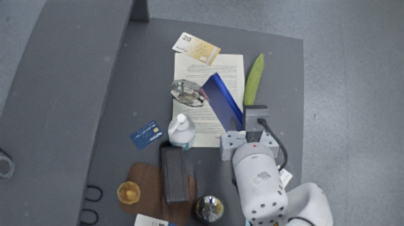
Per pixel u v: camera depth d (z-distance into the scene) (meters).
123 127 0.955
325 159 1.824
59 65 0.756
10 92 0.727
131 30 1.080
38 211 0.628
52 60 0.761
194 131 0.862
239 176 0.560
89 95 0.729
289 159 0.931
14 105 0.715
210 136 0.951
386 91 2.003
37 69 0.751
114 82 1.008
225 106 0.740
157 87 1.005
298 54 1.063
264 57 1.054
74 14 0.813
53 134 0.692
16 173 0.655
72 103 0.721
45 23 0.803
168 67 1.031
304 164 1.811
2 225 0.610
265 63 1.046
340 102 1.961
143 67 1.029
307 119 1.913
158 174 0.903
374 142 1.867
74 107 0.717
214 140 0.947
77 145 0.685
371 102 1.968
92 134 0.695
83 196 0.654
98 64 0.759
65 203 0.638
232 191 0.895
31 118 0.704
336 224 1.682
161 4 2.197
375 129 1.899
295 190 0.555
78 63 0.759
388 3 2.309
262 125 0.584
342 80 2.020
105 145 0.933
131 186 0.889
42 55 0.766
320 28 2.167
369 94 1.989
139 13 1.053
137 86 1.004
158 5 2.194
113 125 0.956
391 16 2.257
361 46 2.128
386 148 1.853
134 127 0.956
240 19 2.166
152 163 0.918
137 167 0.909
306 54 2.082
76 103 0.721
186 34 1.077
